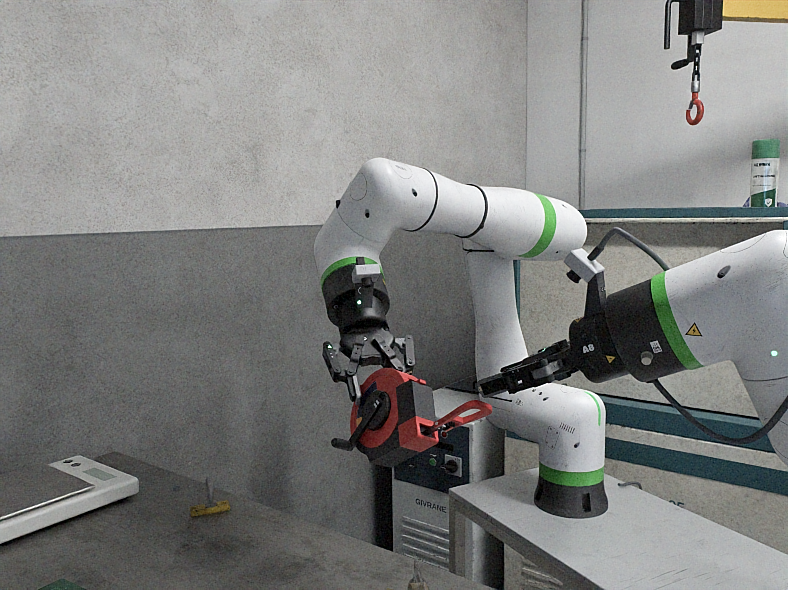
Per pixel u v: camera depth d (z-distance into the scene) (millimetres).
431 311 2832
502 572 2459
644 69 3010
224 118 1944
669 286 677
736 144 2823
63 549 1163
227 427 2026
